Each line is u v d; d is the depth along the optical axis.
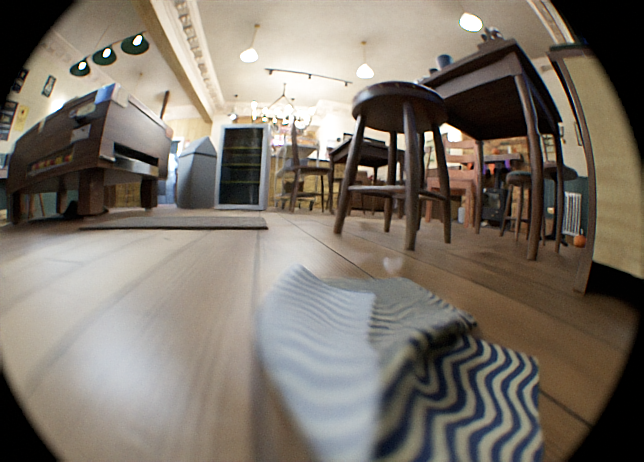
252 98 4.863
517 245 0.677
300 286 0.180
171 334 0.109
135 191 3.544
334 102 5.068
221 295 0.179
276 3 1.592
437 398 0.066
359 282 0.232
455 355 0.099
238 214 1.350
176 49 1.850
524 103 0.311
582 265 0.130
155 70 2.604
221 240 0.436
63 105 0.444
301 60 3.184
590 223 0.114
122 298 0.134
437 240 0.641
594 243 0.105
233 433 0.054
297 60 3.184
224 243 0.407
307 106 5.461
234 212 1.584
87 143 0.615
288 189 2.840
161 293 0.162
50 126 0.424
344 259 0.340
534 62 1.046
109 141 0.727
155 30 1.198
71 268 0.155
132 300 0.136
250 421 0.062
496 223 2.962
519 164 2.093
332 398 0.052
